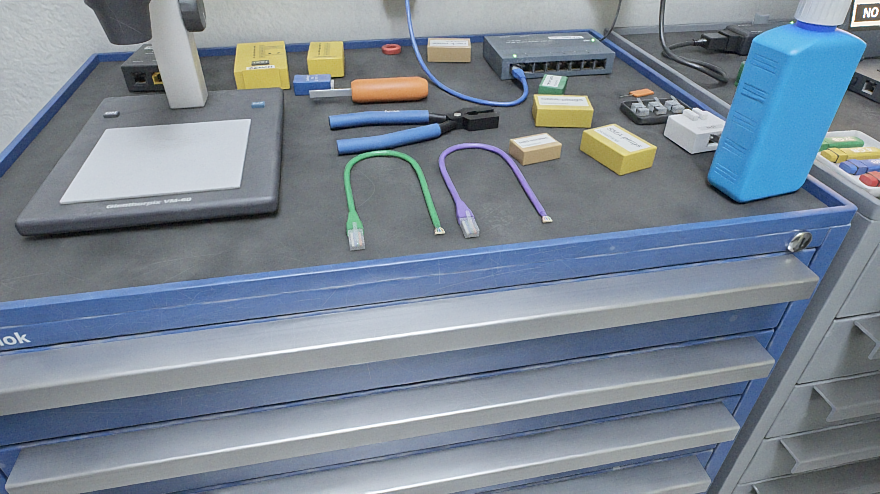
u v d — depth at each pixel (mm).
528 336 440
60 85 812
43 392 375
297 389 472
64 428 445
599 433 584
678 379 516
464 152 580
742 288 459
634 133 620
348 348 408
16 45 772
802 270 478
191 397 453
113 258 431
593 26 920
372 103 682
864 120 655
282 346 402
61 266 422
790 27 440
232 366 396
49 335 390
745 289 460
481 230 466
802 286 472
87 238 452
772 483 760
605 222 477
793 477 767
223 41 821
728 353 538
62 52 788
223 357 393
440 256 420
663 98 677
